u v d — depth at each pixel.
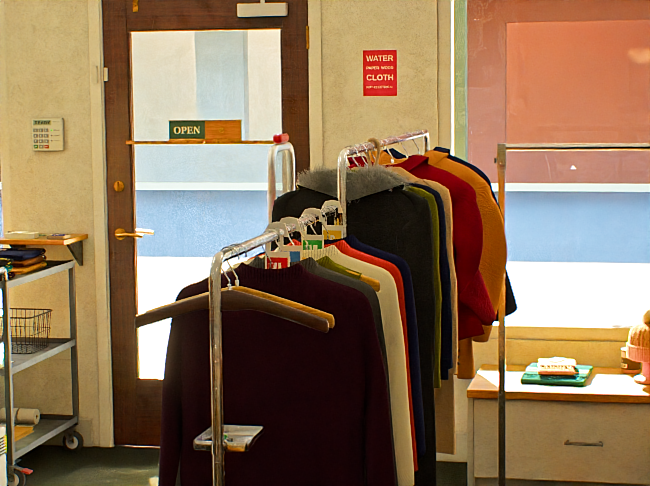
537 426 6.155
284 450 3.649
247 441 3.309
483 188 5.524
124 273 7.075
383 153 5.606
